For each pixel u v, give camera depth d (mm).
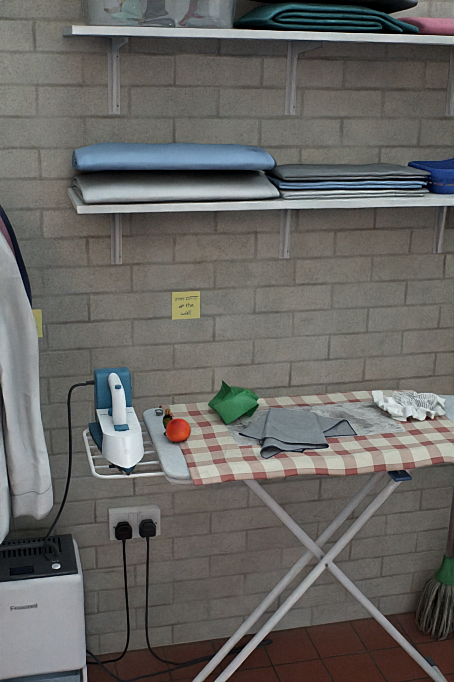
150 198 2004
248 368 2496
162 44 2172
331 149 2358
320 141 2344
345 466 1956
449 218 2503
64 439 2429
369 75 2320
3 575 2199
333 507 2708
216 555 2661
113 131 2208
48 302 2302
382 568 2825
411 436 2093
